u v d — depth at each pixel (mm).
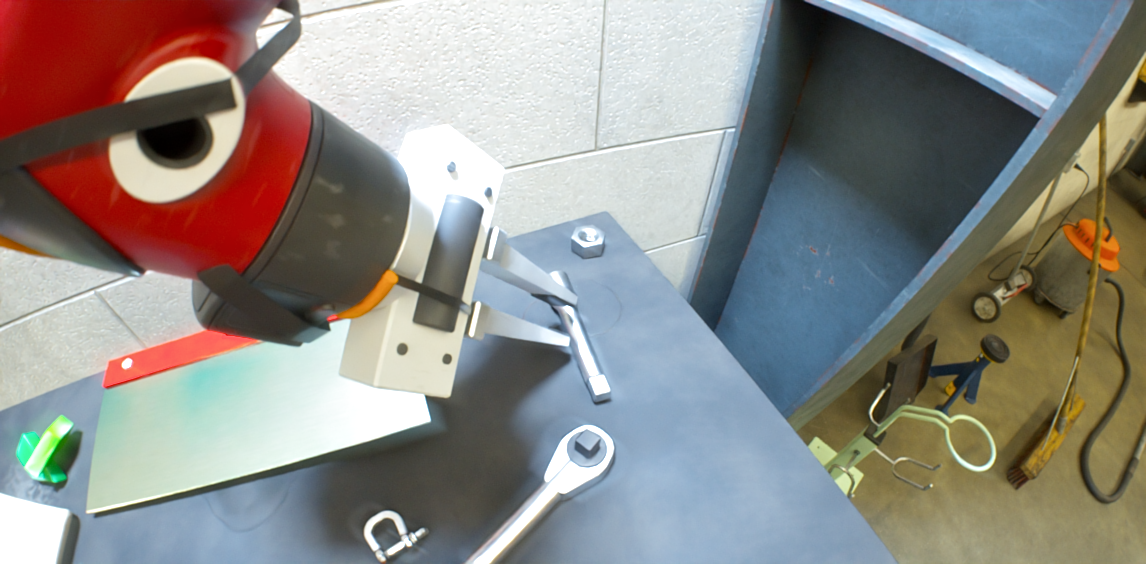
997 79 277
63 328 370
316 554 255
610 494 298
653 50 486
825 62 513
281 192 133
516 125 486
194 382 319
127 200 95
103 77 72
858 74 477
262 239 135
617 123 539
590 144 545
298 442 296
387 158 182
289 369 335
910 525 1153
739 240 752
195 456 278
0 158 61
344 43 350
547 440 325
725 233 720
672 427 335
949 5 346
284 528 263
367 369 204
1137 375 1511
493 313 276
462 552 266
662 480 306
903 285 511
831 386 616
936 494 1216
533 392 352
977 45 337
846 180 548
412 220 194
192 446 283
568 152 540
